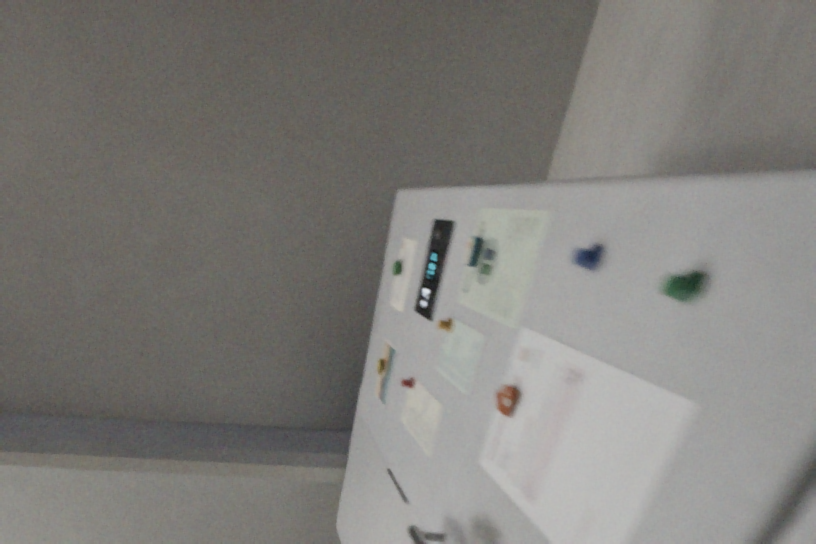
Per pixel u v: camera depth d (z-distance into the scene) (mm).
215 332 1979
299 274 1883
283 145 1691
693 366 438
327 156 1708
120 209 1774
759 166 1041
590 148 1541
